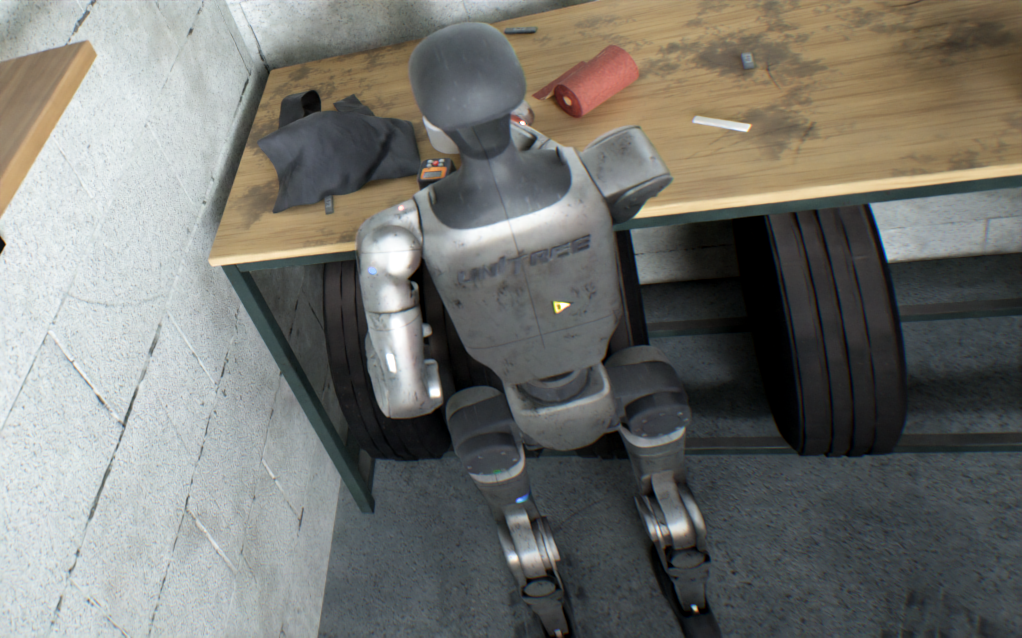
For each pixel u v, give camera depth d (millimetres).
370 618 1805
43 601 1089
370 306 1033
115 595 1222
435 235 982
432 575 1823
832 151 1177
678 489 1384
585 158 968
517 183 945
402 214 1010
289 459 1829
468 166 959
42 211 1207
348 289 1742
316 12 1867
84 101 1343
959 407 1677
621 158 959
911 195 1129
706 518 1701
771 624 1531
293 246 1455
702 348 1973
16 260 1142
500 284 993
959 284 1857
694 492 1746
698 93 1358
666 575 1616
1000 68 1173
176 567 1376
